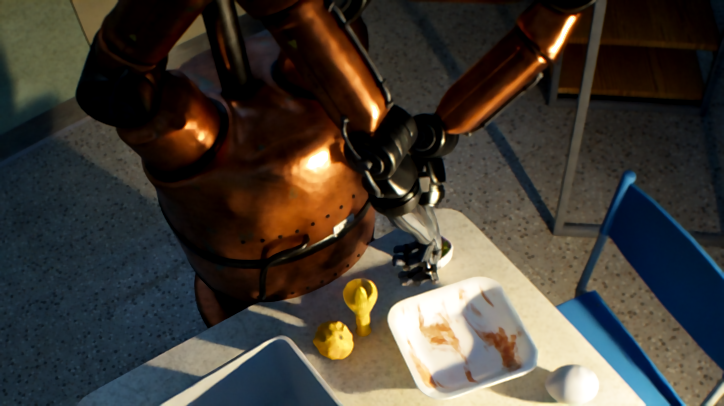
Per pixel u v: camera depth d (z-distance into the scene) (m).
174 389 1.290
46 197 2.554
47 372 2.182
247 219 1.148
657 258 1.264
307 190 1.125
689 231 1.959
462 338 1.212
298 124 1.098
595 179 2.110
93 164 2.585
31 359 2.219
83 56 2.504
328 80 0.787
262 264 1.228
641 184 2.068
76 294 2.305
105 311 2.247
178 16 0.812
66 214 2.489
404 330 1.223
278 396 1.233
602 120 2.215
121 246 2.362
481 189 2.176
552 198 2.108
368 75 0.793
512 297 1.238
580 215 2.059
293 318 1.309
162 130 1.047
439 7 2.637
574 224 2.049
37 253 2.429
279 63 1.130
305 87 1.111
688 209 1.994
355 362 1.241
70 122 2.713
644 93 2.161
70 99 2.639
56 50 2.442
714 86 2.041
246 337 1.311
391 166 0.845
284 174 1.096
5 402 2.163
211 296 1.554
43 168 2.634
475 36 2.519
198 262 1.314
